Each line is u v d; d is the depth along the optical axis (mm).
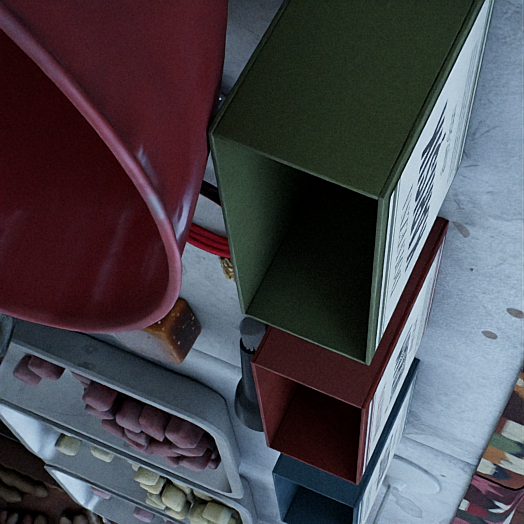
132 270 400
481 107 454
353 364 510
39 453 1478
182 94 301
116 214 426
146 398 957
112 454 1375
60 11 250
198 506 1355
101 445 1240
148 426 1024
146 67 280
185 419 963
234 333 834
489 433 798
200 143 324
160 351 826
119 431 1096
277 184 425
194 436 1002
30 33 239
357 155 328
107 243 423
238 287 431
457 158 469
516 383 689
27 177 455
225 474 1187
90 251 427
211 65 328
